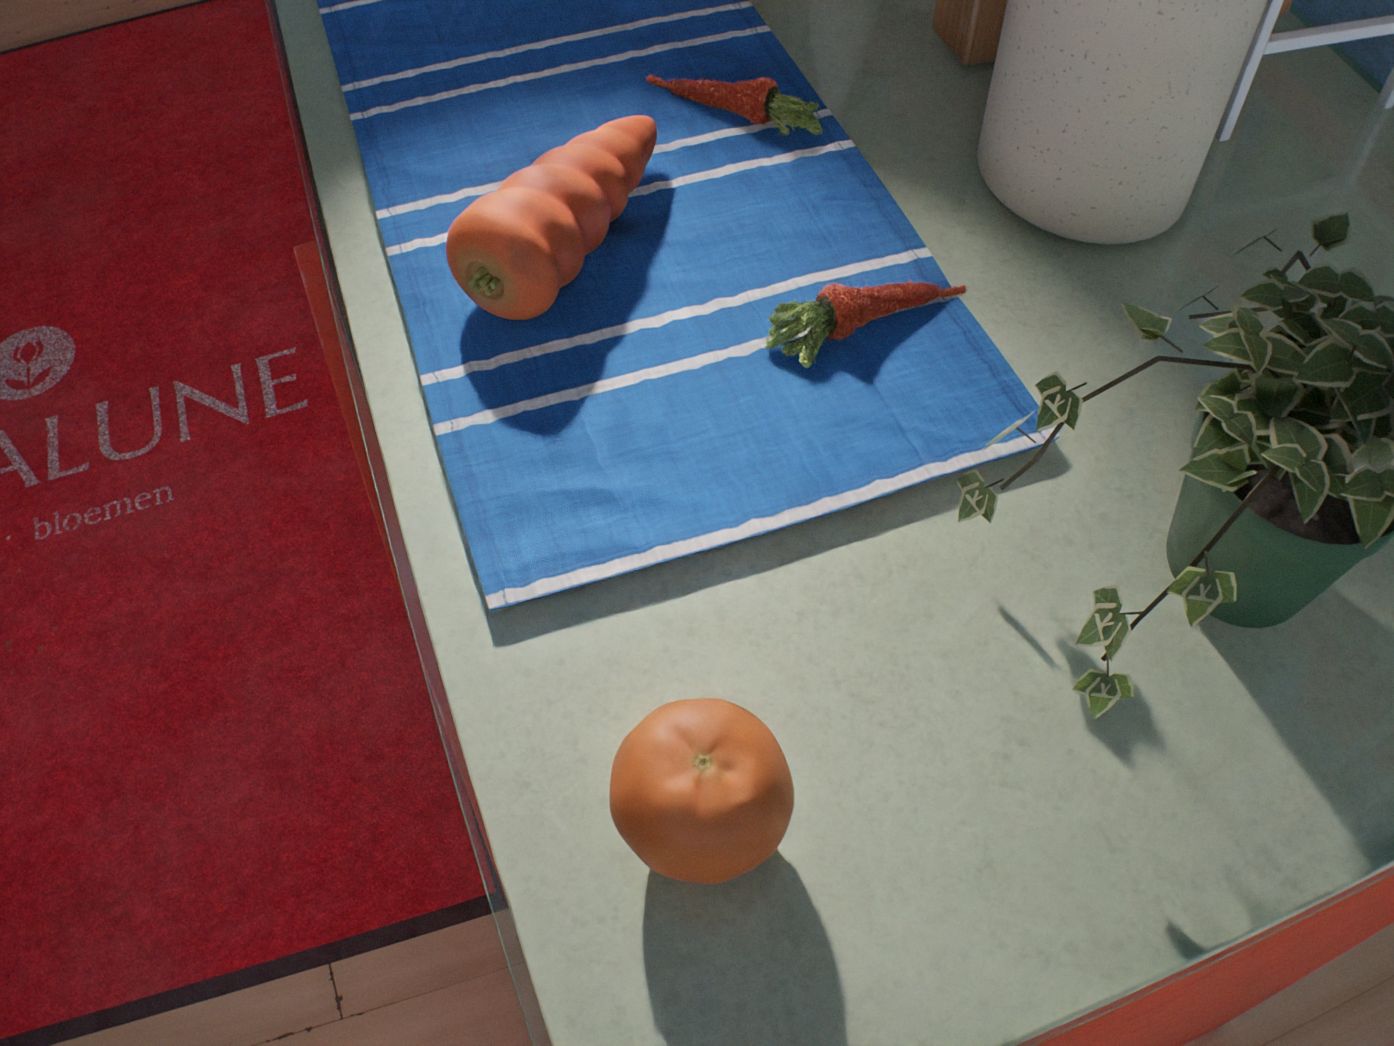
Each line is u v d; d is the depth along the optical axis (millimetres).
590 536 513
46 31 2306
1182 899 435
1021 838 450
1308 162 685
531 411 551
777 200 635
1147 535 529
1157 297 614
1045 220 621
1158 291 617
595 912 432
